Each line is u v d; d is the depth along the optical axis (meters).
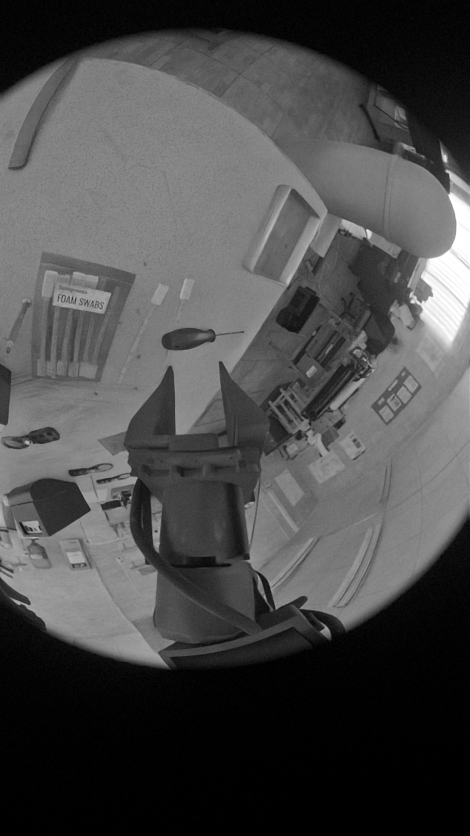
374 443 2.605
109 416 0.300
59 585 0.650
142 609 0.804
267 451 4.006
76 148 0.073
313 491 3.490
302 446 4.003
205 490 0.098
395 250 0.880
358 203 0.471
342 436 3.245
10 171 0.055
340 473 3.072
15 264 0.108
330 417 3.552
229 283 0.235
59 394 0.220
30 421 0.220
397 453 2.038
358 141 0.633
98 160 0.090
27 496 0.257
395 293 1.092
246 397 0.135
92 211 0.118
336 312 2.540
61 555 1.096
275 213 0.171
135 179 0.115
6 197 0.068
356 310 2.853
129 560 1.482
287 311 1.718
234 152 0.123
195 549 0.066
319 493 3.347
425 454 1.135
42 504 0.272
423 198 0.179
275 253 0.228
